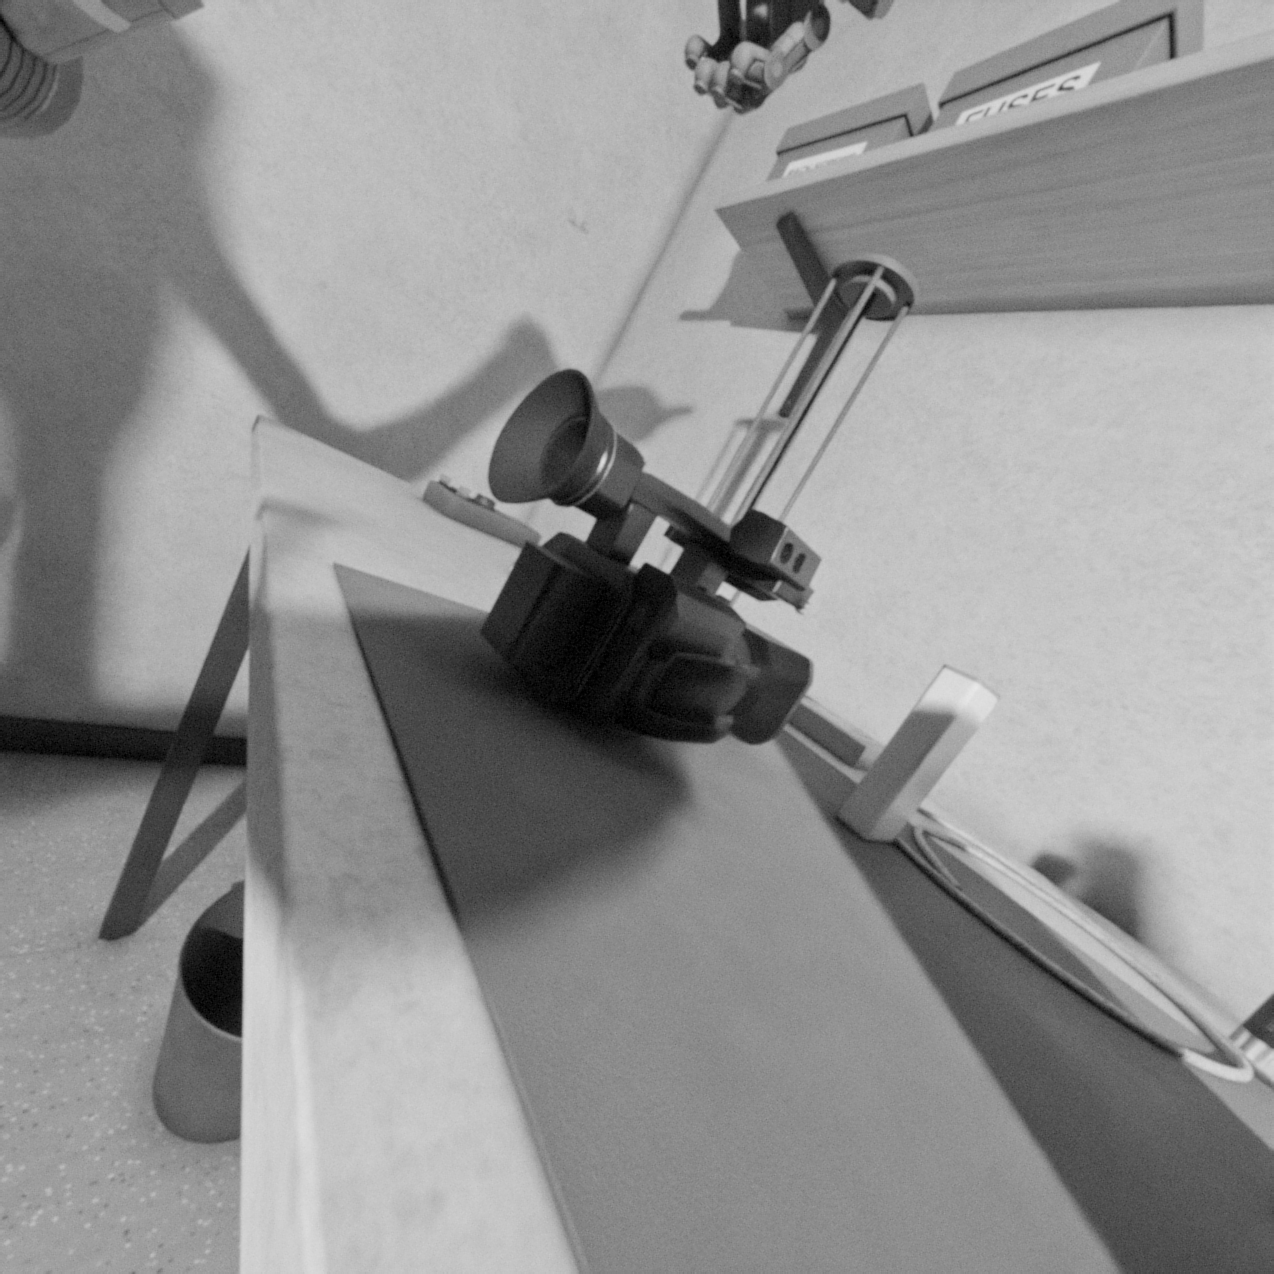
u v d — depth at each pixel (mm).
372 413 1092
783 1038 117
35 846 891
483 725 183
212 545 1050
